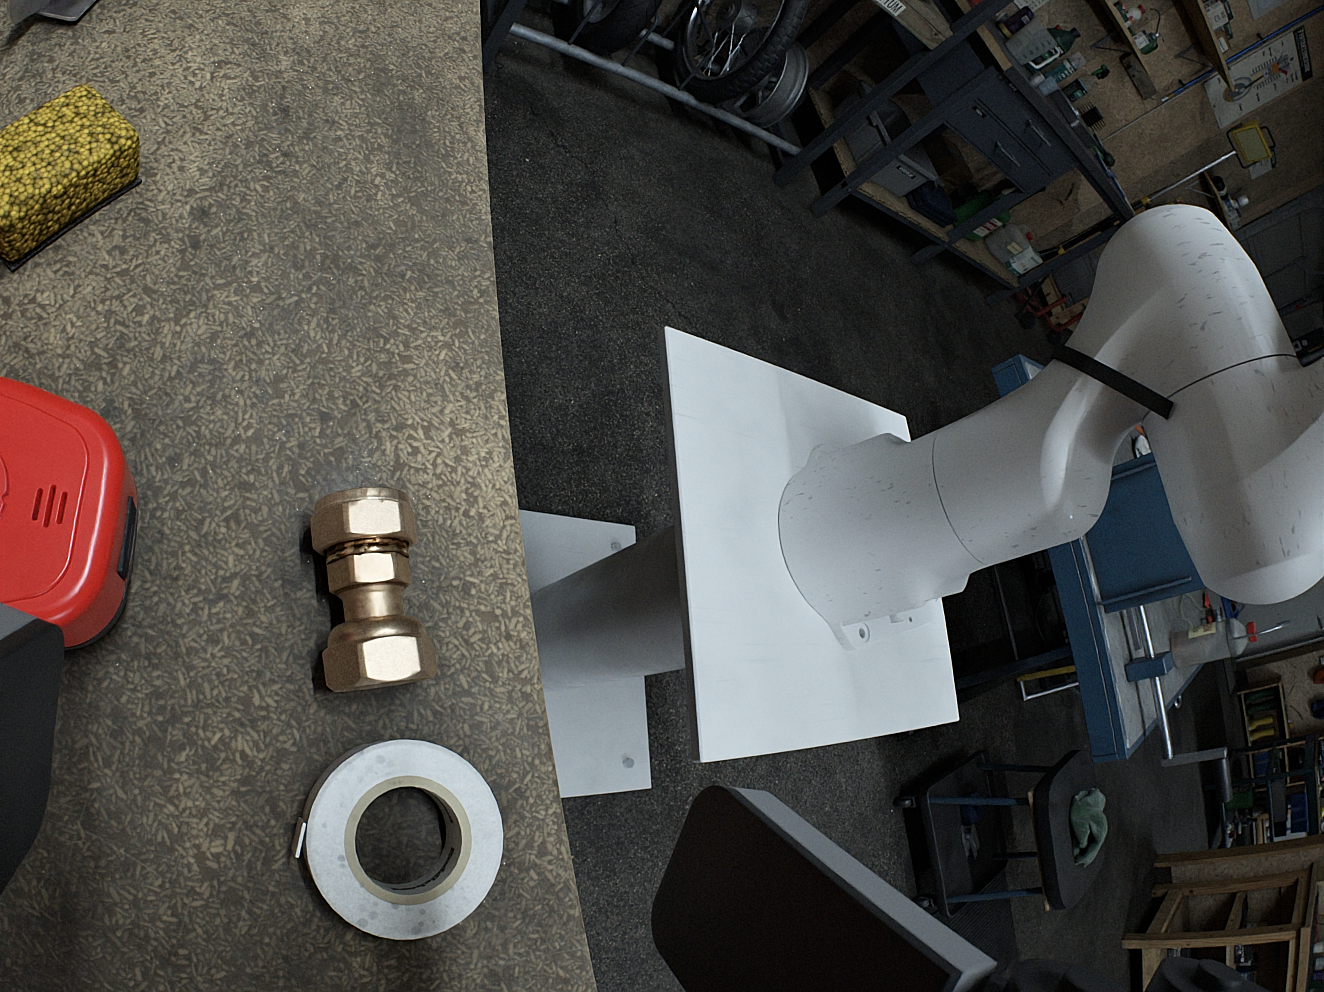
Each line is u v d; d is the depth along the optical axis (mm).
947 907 1371
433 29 239
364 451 173
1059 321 3652
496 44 1421
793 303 1941
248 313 163
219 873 120
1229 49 1726
